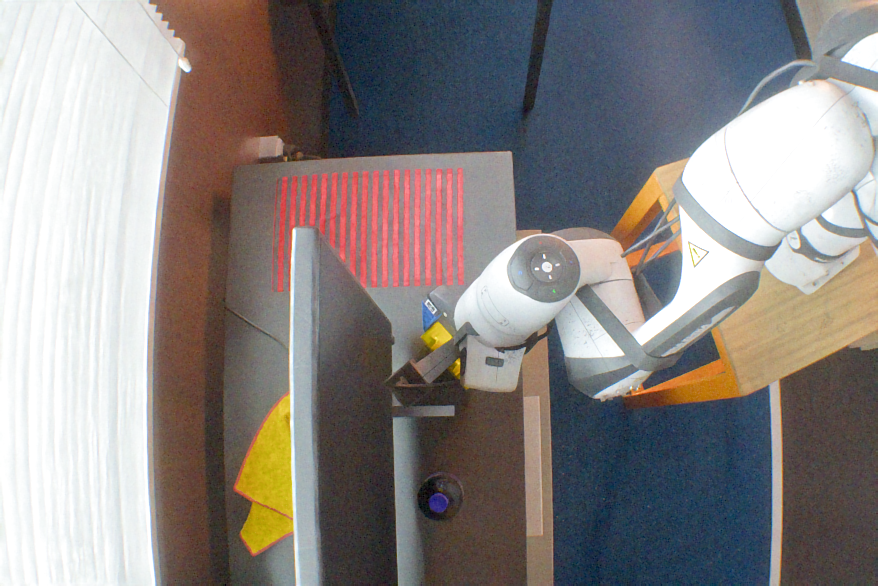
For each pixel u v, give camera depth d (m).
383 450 0.829
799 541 1.782
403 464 0.984
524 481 0.974
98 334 0.637
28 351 0.502
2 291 0.467
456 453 0.986
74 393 0.580
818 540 1.778
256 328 1.025
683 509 1.825
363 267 1.048
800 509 1.804
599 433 1.882
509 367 0.755
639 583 1.781
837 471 1.823
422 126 2.093
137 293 0.737
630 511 1.830
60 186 0.576
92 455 0.608
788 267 1.013
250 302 1.042
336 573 0.496
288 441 0.971
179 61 0.801
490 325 0.711
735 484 1.833
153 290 0.776
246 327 1.034
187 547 0.891
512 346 0.747
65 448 0.549
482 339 0.741
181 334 0.952
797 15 2.075
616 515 1.829
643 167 2.048
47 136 0.541
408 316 1.031
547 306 0.636
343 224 1.064
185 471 0.923
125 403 0.688
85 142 0.613
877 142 0.455
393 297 1.038
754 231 0.513
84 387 0.603
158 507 0.815
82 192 0.620
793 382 1.891
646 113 2.087
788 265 1.009
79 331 0.595
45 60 0.515
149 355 0.755
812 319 1.035
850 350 1.904
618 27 2.159
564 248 0.648
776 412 1.870
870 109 0.445
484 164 1.080
